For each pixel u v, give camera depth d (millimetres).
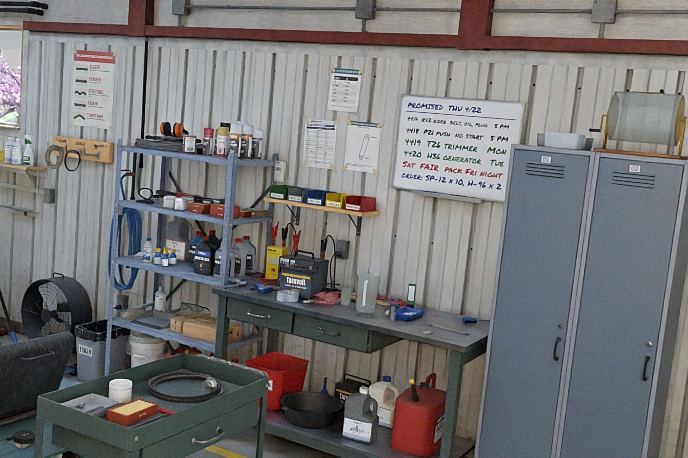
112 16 5475
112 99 5507
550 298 3628
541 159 3606
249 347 5068
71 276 5831
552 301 3624
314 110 4709
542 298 3646
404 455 4040
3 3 5843
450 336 3845
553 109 4010
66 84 5724
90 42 5578
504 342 3751
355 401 4141
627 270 3453
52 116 5817
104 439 2459
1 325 6259
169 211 4742
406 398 4080
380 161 4513
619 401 3507
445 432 3799
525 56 4063
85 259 5748
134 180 5417
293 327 4220
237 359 4962
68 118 5739
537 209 3630
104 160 5533
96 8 5542
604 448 3554
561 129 3997
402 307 4371
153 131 5346
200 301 5240
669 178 3345
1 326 6259
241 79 4967
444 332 3911
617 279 3476
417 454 4034
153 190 5380
